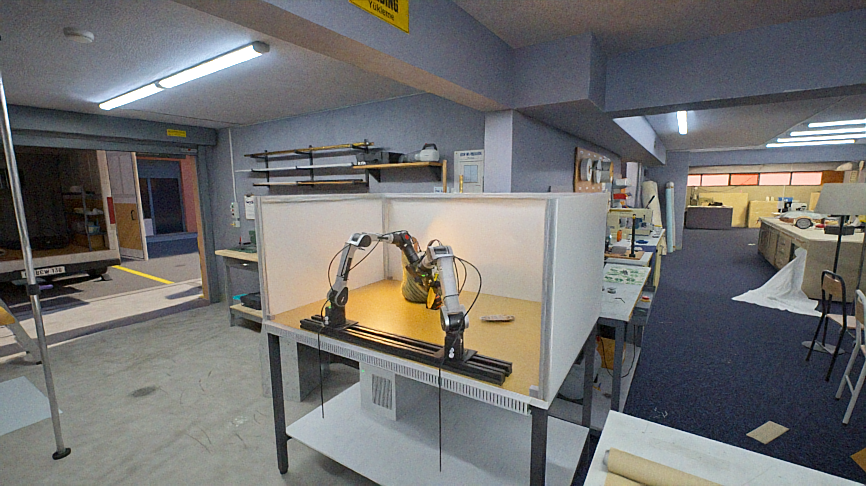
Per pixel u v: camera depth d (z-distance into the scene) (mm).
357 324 1727
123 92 3026
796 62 1839
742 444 2256
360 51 1259
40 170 7387
